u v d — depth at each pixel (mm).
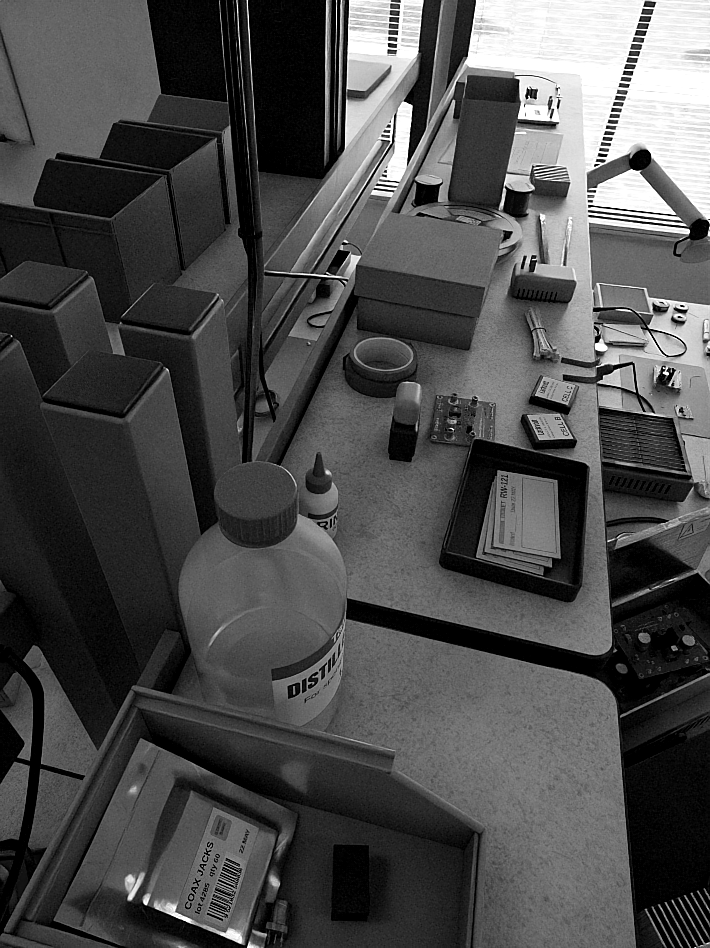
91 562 479
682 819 644
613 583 816
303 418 652
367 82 1548
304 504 502
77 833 297
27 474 386
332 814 379
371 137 1323
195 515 424
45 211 684
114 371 333
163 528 378
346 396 682
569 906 358
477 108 980
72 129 3320
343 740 323
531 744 420
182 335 368
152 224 760
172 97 1002
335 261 2170
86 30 2989
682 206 1758
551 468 602
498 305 835
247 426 638
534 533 541
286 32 991
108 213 818
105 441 324
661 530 773
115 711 575
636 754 811
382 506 568
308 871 358
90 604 491
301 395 646
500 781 403
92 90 3163
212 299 391
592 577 521
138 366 337
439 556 530
